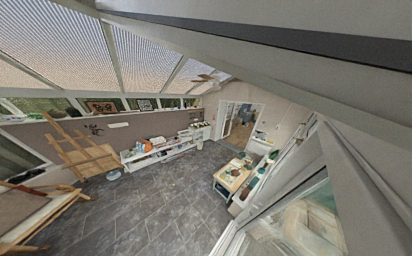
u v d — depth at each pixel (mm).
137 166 2054
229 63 121
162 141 2260
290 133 1729
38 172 1379
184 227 1216
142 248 1039
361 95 64
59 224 1198
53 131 1370
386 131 63
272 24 79
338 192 113
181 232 1171
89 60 991
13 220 917
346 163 130
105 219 1262
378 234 65
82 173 1773
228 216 1344
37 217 1000
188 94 2717
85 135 1562
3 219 880
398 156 96
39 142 1333
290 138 1740
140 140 2122
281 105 1669
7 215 900
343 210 95
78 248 1023
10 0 515
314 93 79
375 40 51
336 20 59
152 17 190
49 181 1465
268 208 610
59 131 1350
